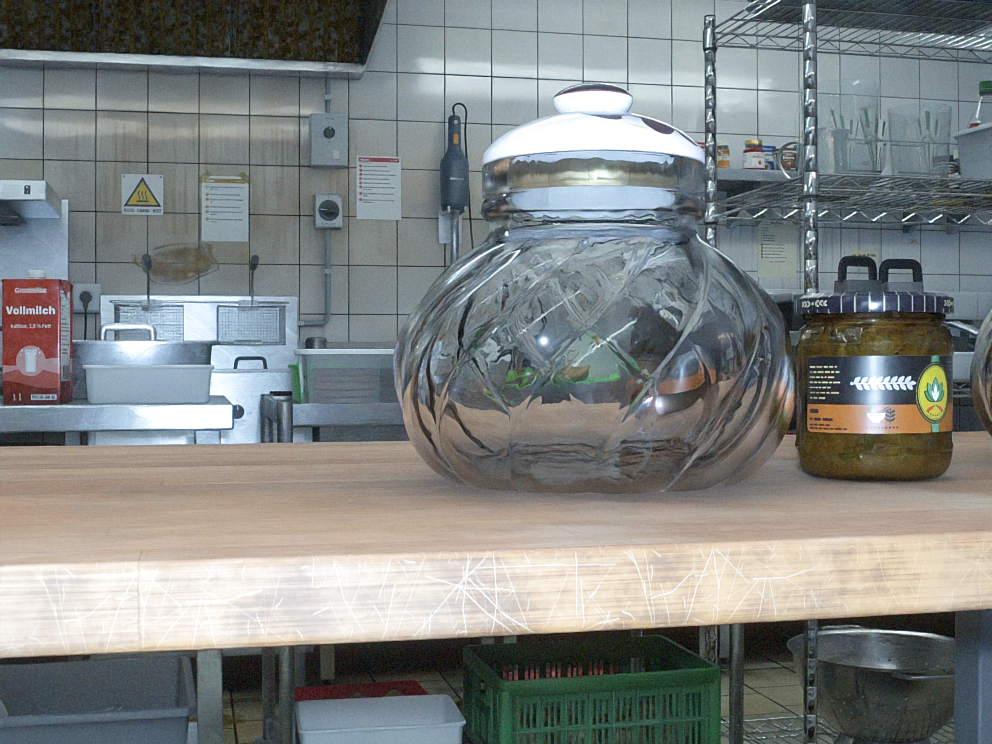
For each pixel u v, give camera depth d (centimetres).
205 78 427.9
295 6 415.9
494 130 449.5
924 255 486.1
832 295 70.2
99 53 409.7
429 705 240.4
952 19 265.7
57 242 408.9
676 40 464.1
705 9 466.4
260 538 48.4
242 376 361.6
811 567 47.7
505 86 450.3
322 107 436.5
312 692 259.0
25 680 243.8
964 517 54.1
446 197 434.7
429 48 444.4
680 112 464.5
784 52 473.2
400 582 44.3
